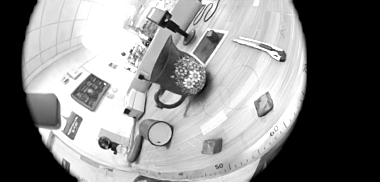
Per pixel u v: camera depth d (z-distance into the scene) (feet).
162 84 0.574
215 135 0.350
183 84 0.530
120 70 8.443
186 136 0.526
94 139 2.371
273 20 0.187
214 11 0.948
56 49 3.233
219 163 0.192
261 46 0.281
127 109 1.580
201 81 0.568
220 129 0.349
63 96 2.622
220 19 0.788
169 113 0.902
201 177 0.177
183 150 0.452
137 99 1.829
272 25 0.204
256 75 0.297
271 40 0.223
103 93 5.042
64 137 1.066
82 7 4.232
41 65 1.617
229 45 0.571
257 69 0.300
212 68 0.663
